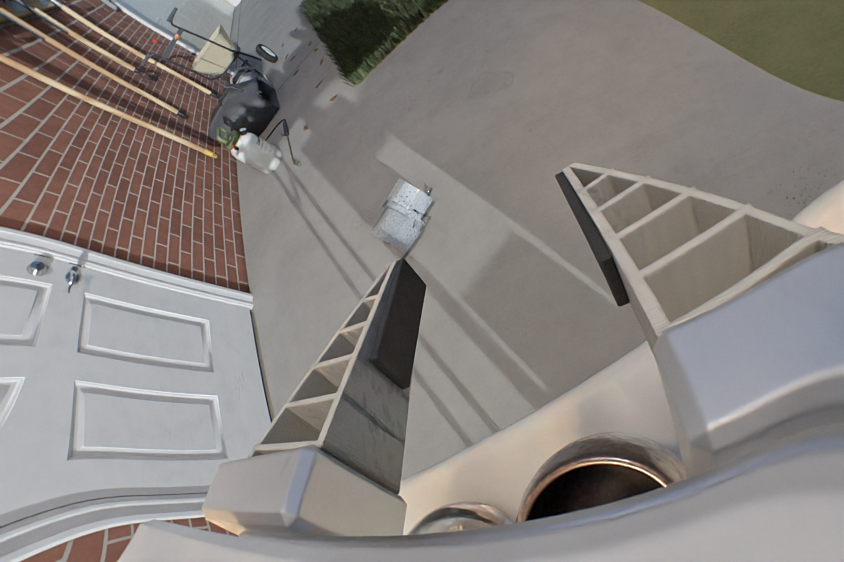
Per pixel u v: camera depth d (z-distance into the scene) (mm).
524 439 220
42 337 850
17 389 742
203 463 1122
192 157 2106
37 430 726
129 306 1237
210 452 1179
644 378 189
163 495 917
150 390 1120
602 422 196
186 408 1207
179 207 1781
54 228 1056
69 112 1367
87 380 917
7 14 1374
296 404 61
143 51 2213
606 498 167
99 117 1529
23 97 1225
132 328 1195
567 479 173
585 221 54
